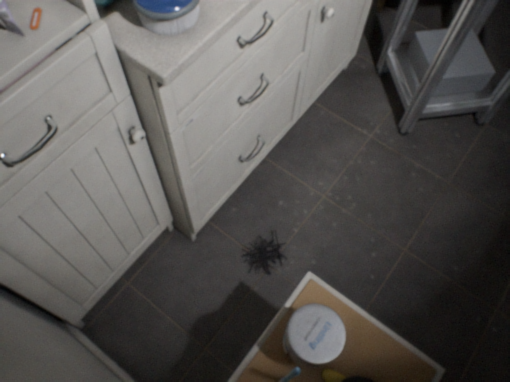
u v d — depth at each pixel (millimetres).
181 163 1063
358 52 1936
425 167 1675
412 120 1664
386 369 921
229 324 1402
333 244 1530
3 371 488
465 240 1544
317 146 1711
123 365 1343
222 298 1440
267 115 1383
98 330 1388
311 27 1250
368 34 1986
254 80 1154
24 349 656
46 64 693
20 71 676
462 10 1238
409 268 1495
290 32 1169
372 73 1883
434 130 1753
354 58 1920
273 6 1010
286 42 1185
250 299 1439
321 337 825
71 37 787
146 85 830
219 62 953
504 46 1965
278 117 1481
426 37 1637
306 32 1251
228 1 843
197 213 1346
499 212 1595
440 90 1611
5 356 546
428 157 1696
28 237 897
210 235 1538
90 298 1277
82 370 880
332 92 1833
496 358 1368
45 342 837
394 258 1510
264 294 1447
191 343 1375
